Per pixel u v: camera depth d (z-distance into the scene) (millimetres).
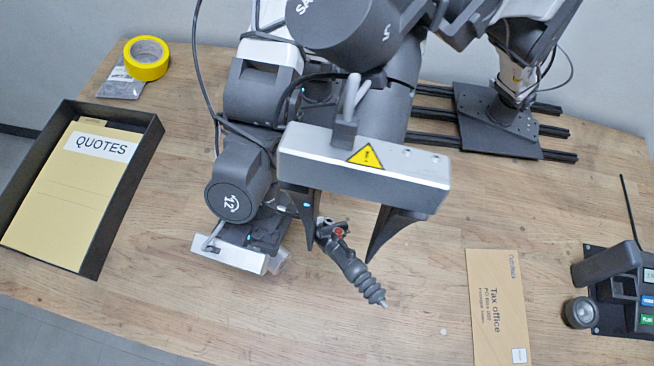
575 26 634
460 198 690
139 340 521
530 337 565
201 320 548
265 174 370
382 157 181
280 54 343
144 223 619
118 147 678
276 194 441
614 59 673
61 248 567
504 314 580
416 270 615
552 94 807
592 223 684
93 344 1142
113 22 834
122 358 1132
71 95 1164
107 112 688
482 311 582
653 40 609
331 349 543
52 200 610
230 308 562
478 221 669
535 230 667
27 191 617
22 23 865
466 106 761
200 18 799
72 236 580
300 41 193
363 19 174
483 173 723
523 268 627
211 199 350
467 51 760
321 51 191
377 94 242
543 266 631
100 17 822
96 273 554
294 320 561
